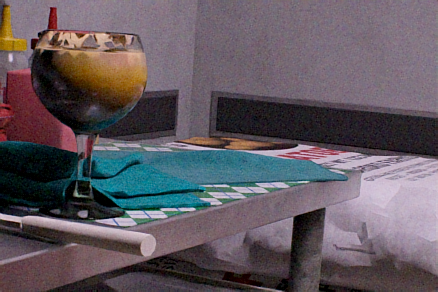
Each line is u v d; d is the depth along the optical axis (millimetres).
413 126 1964
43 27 1780
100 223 999
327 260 1562
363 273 1552
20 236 927
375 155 2014
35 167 1081
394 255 1510
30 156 1086
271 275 1652
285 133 2092
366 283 1565
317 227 1408
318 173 1358
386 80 1987
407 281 1511
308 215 1404
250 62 2121
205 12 2159
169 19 2090
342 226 1553
